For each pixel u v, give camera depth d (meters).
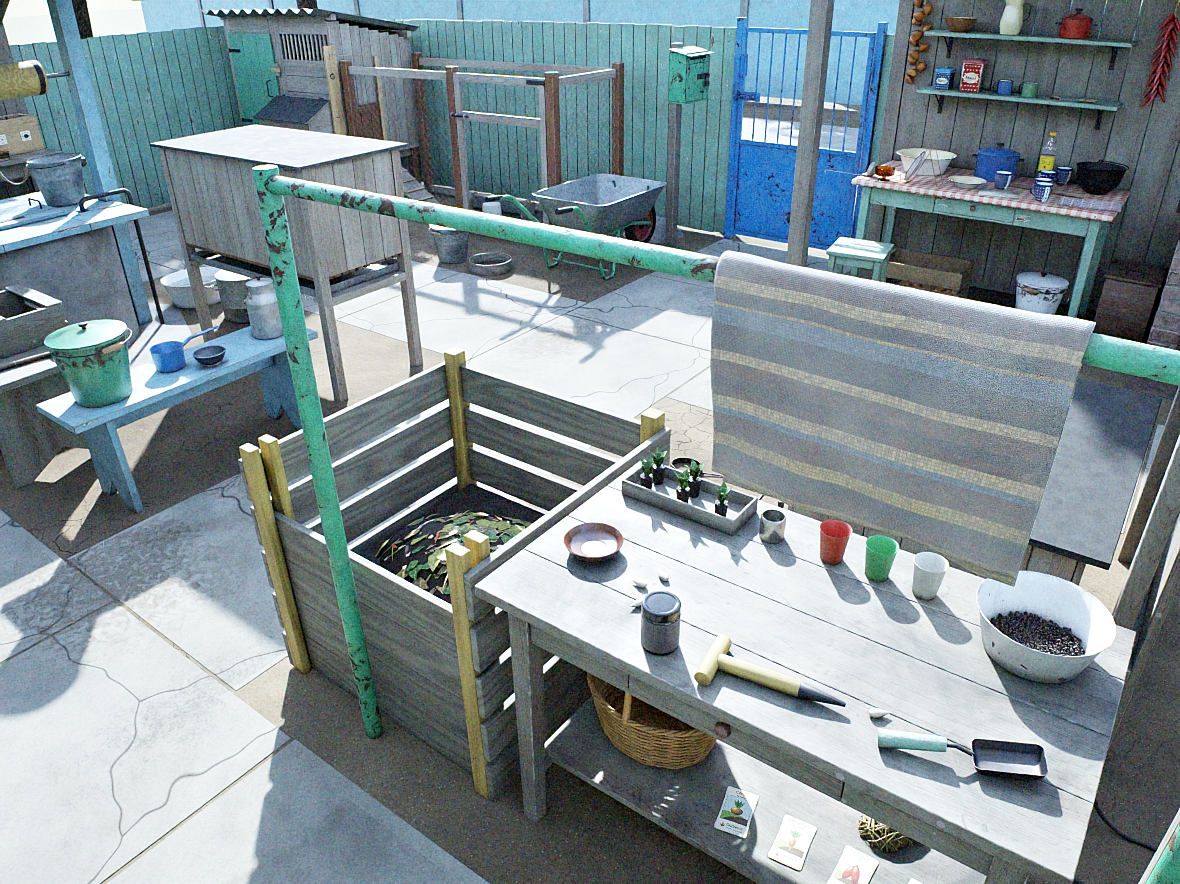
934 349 0.940
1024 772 1.299
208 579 2.944
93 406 3.125
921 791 1.287
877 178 4.960
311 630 2.450
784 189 6.082
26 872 1.956
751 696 1.466
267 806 2.130
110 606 2.817
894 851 1.780
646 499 1.991
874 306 0.966
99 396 3.108
